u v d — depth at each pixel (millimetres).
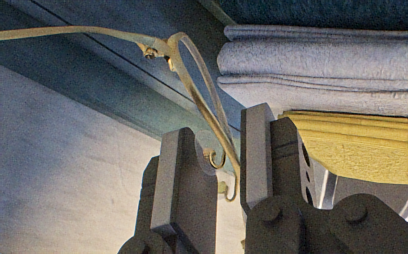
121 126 480
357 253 125
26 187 408
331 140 454
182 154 165
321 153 497
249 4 456
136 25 477
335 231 131
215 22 570
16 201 403
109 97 453
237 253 672
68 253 451
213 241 171
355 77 427
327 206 685
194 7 539
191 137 175
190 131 176
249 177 151
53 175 427
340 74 430
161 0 499
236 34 473
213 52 574
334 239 136
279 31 459
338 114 453
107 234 484
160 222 151
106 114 461
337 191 659
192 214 161
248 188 149
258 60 451
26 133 402
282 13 451
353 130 439
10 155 393
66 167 436
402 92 420
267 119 166
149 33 492
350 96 432
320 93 439
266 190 146
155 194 158
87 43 436
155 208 155
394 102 425
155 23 497
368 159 475
